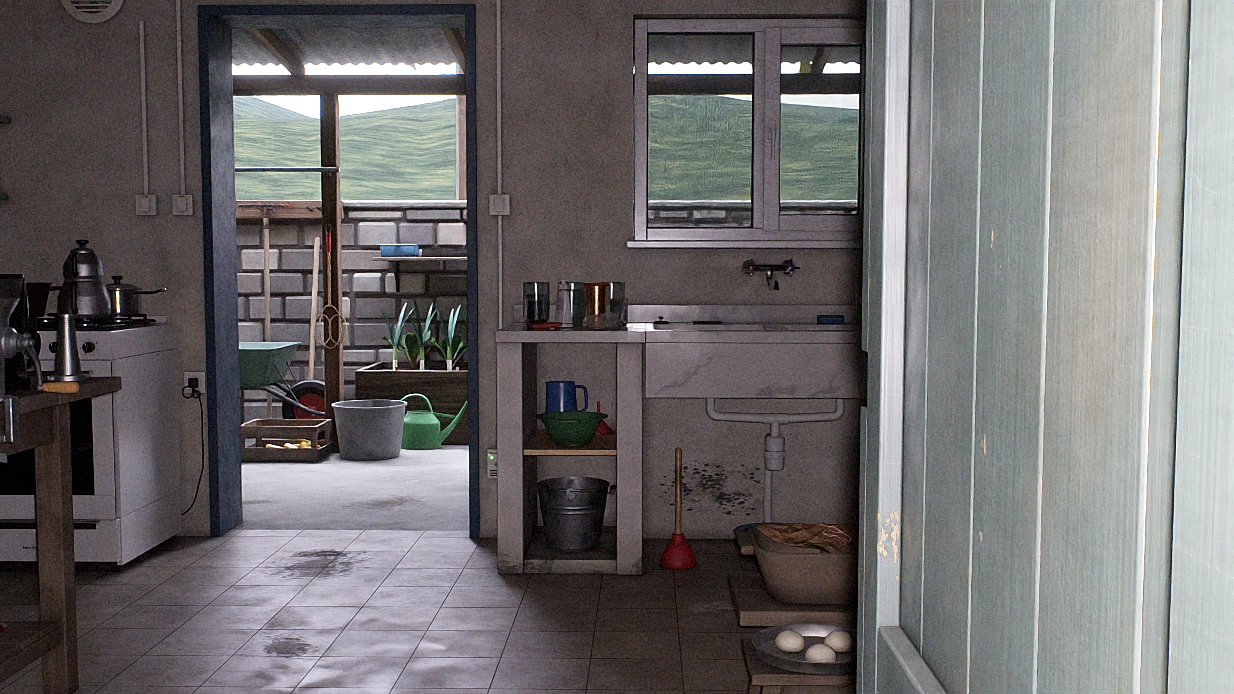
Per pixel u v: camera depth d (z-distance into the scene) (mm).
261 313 8103
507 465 4304
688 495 4892
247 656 3432
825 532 3092
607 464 4890
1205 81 337
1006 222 577
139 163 4839
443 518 5291
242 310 8109
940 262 706
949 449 684
